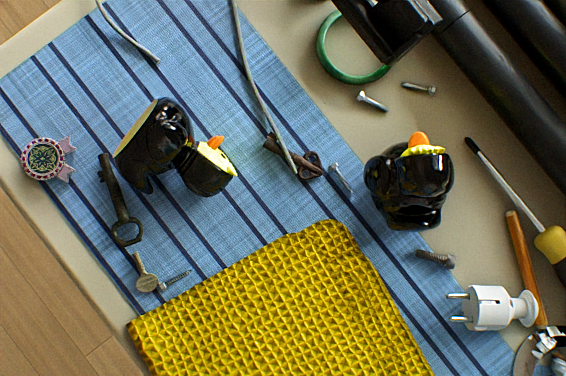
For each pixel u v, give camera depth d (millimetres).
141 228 624
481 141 644
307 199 636
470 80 630
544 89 649
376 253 633
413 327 628
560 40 615
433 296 631
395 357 617
